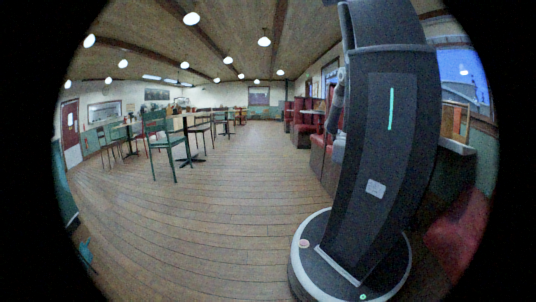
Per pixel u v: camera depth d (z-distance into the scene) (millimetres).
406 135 182
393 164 213
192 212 938
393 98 191
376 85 217
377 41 187
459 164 451
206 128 2272
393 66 171
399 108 185
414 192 170
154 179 1297
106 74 1557
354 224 304
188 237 695
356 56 237
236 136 3873
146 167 1614
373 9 147
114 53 1046
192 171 1649
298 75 7059
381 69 197
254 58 4475
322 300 241
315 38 2729
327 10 1494
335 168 1155
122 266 235
